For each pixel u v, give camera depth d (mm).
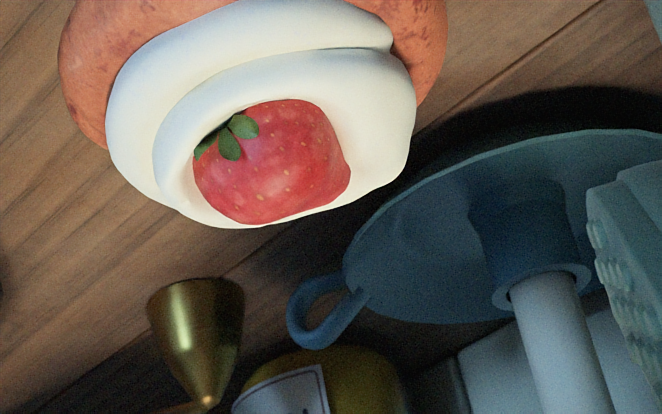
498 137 319
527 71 309
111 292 376
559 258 340
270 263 380
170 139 189
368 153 200
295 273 390
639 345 99
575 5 287
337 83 186
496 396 462
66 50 196
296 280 395
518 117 329
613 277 101
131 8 183
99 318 391
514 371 458
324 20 183
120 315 392
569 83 318
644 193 100
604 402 323
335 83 186
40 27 256
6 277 353
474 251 390
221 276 384
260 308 409
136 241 349
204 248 362
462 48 294
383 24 193
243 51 182
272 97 185
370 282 375
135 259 359
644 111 339
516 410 453
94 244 346
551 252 341
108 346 413
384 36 193
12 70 267
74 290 370
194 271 374
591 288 406
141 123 191
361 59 188
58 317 385
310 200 201
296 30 182
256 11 180
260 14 180
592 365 328
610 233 100
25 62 265
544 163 345
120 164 202
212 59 182
